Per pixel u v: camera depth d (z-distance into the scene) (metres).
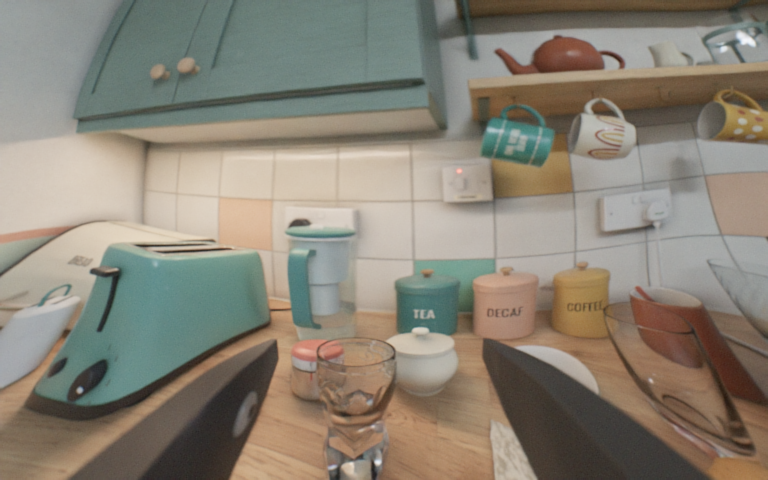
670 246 0.503
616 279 0.508
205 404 0.050
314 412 0.255
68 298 0.360
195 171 0.835
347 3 0.526
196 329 0.326
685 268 0.480
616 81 0.476
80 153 0.668
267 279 0.677
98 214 0.679
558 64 0.546
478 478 0.214
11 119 0.526
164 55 0.589
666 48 0.523
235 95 0.499
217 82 0.519
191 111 0.537
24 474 0.246
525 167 0.651
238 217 0.755
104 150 0.751
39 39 0.580
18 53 0.545
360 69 0.462
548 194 0.621
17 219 0.519
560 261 0.558
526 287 0.434
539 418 0.055
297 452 0.226
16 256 0.516
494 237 0.613
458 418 0.249
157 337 0.291
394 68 0.450
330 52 0.485
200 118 0.526
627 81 0.474
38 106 0.573
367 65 0.461
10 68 0.532
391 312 0.588
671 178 0.555
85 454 0.247
